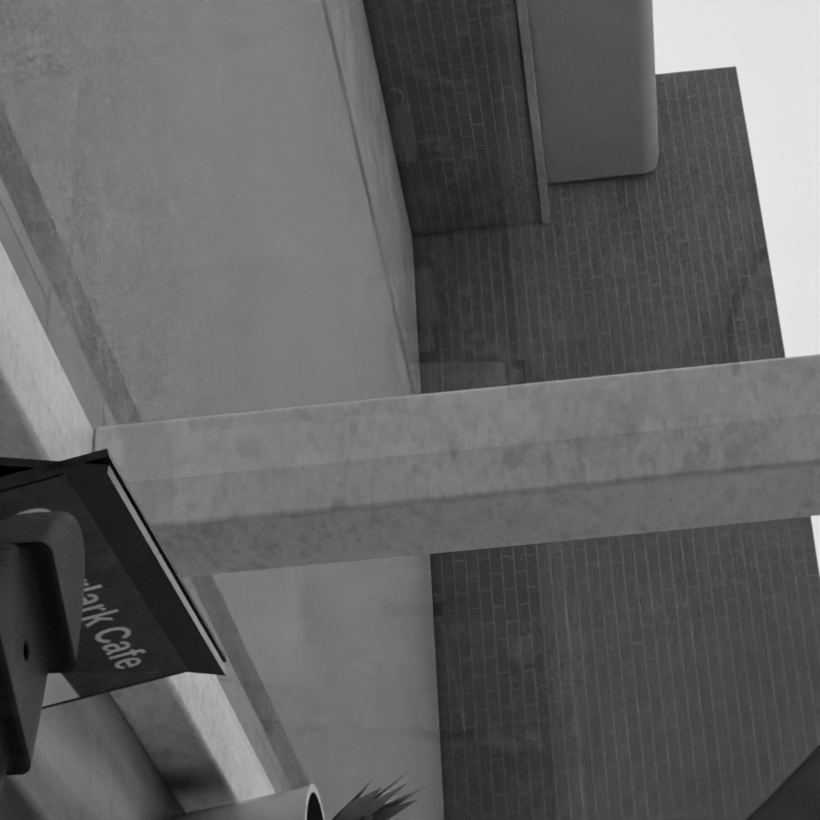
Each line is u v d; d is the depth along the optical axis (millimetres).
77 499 373
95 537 388
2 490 365
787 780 116
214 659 445
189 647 440
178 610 420
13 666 143
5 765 145
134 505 381
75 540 156
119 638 431
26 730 145
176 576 412
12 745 145
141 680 454
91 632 426
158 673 452
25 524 151
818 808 113
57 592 150
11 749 145
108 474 362
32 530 150
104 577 404
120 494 370
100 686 452
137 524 381
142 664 446
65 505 374
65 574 152
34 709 148
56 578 149
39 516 153
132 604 418
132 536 387
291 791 1128
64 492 370
